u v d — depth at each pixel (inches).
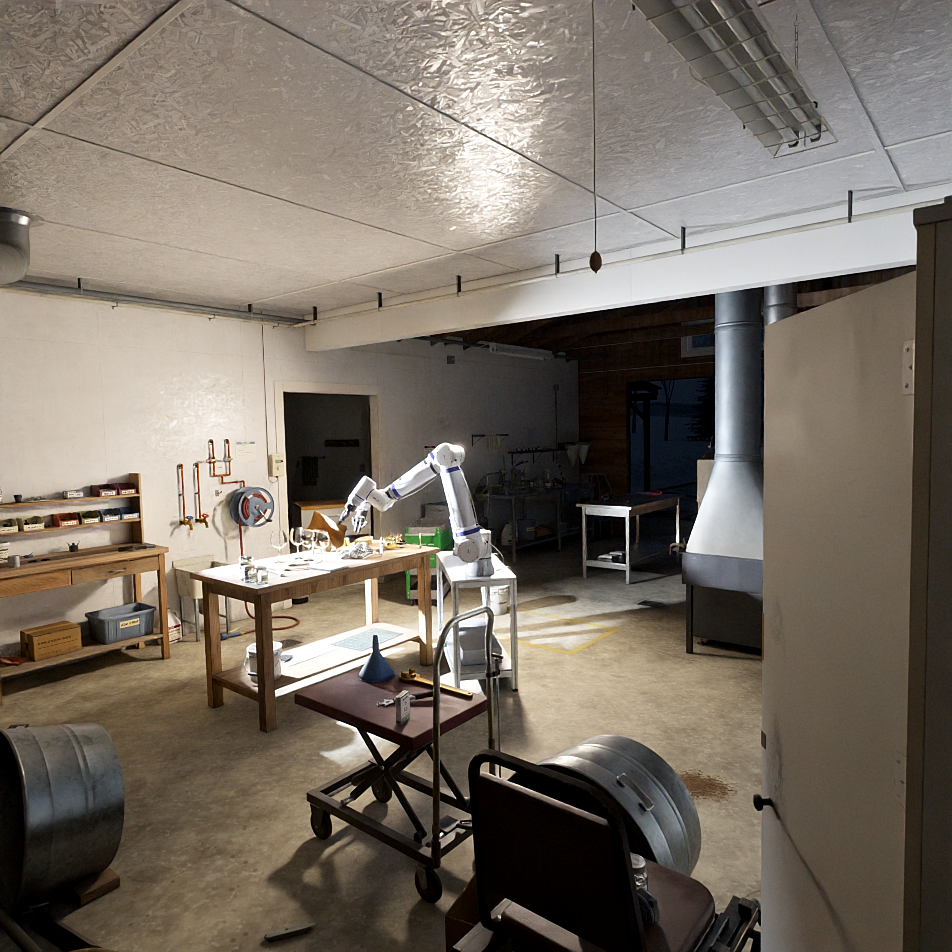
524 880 58.54
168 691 176.65
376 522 297.70
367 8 73.35
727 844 107.21
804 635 47.32
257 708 164.44
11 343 186.26
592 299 181.92
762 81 63.91
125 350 209.97
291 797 123.84
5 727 156.66
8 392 185.99
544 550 369.42
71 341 197.99
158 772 134.12
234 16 74.25
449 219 147.23
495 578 168.63
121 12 73.13
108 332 205.94
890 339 36.68
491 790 58.45
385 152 111.22
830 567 43.56
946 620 31.88
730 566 187.36
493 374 356.55
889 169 122.88
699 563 192.94
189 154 110.35
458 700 105.45
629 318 320.15
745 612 194.33
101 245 161.39
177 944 88.59
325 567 164.14
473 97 93.47
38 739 96.82
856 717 40.87
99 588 205.72
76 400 199.43
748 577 184.43
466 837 100.59
